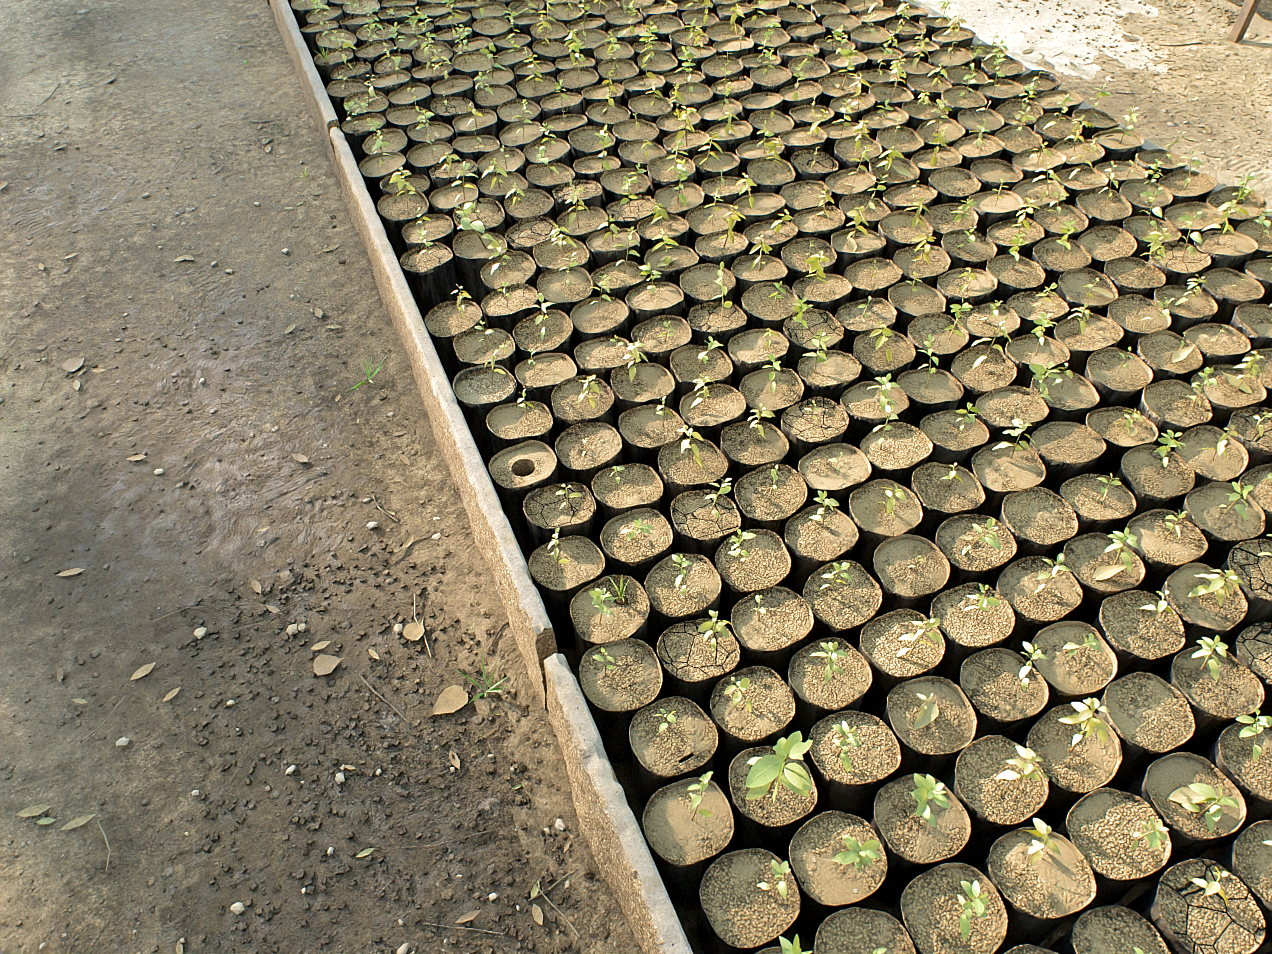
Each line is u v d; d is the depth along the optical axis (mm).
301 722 1597
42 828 1484
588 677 1412
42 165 2919
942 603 1496
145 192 2793
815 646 1449
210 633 1719
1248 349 1892
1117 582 1513
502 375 1909
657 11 3121
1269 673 1399
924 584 1520
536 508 1665
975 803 1270
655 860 1279
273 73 3316
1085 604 1533
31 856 1453
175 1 3811
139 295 2441
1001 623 1461
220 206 2729
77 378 2220
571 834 1442
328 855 1437
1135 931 1166
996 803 1270
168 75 3338
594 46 2956
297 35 2966
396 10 3186
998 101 2625
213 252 2565
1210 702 1362
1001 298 2081
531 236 2235
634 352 1801
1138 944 1154
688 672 1427
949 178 2352
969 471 1723
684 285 2075
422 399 2121
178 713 1614
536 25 3040
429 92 2754
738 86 2733
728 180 2412
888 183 2351
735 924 1183
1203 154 2760
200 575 1817
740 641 1456
